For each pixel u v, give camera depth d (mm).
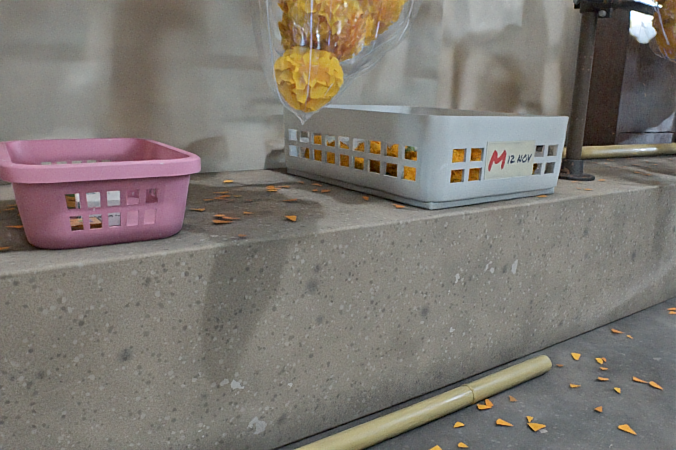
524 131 747
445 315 707
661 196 977
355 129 768
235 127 942
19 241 492
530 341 832
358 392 649
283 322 567
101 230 480
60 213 457
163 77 857
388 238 624
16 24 731
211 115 914
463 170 695
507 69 1529
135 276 470
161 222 508
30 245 481
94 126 815
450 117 655
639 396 727
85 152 657
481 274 731
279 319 564
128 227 492
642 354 850
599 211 866
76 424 467
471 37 1426
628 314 998
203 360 524
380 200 737
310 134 859
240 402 558
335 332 609
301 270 566
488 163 712
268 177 895
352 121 771
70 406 461
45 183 444
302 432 613
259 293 544
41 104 769
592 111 1679
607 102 1636
